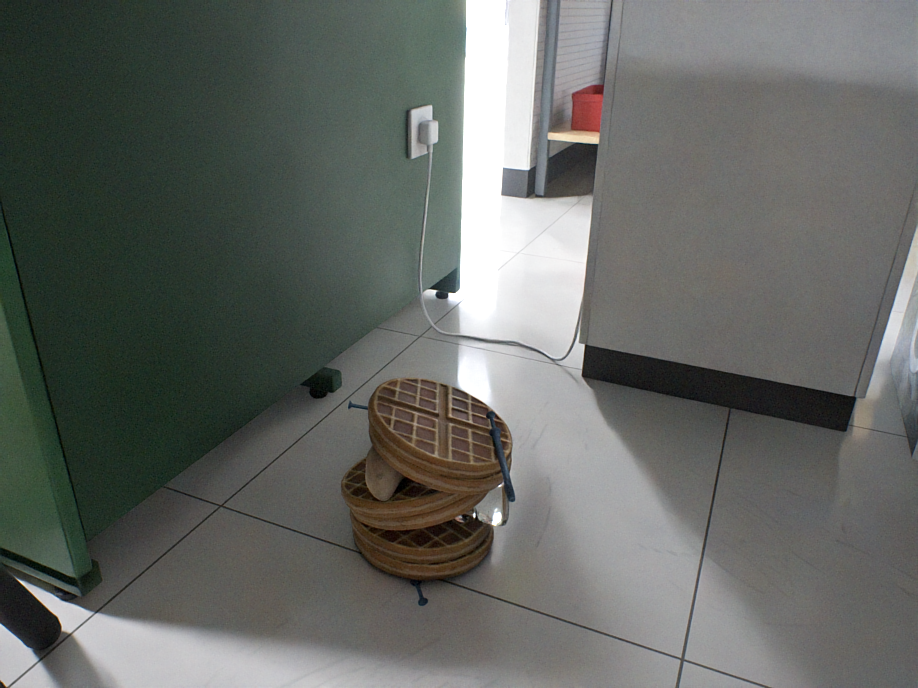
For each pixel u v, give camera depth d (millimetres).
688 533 933
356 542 868
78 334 713
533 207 2396
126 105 713
